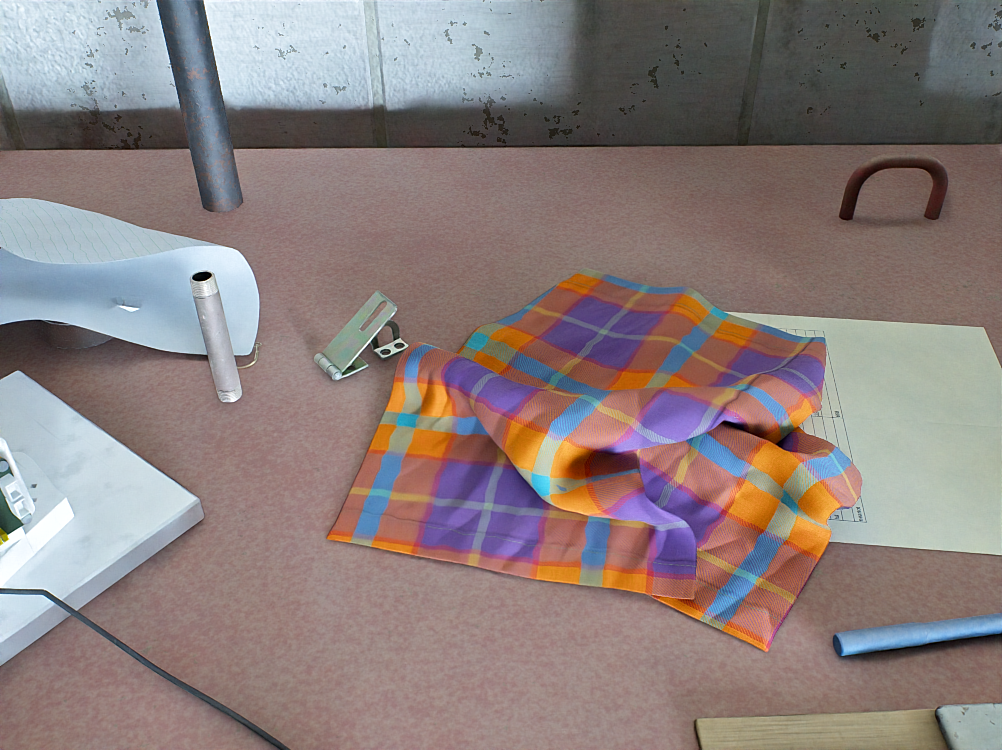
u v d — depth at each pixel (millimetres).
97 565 506
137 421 616
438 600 508
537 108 1065
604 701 463
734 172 867
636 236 785
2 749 445
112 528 525
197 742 447
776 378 586
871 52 1030
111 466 562
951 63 1038
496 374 588
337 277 741
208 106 760
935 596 509
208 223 803
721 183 852
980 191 839
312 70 1037
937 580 517
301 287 731
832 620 498
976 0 997
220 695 466
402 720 456
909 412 619
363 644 488
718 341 669
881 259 757
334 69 1037
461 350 665
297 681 472
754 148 903
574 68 1038
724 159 886
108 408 626
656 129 1082
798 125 1080
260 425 613
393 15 1002
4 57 1027
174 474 580
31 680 473
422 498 561
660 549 528
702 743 442
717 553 529
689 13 1002
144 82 1044
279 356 667
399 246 774
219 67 1034
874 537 539
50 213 722
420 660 481
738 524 544
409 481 571
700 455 559
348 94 1055
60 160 889
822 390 619
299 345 676
